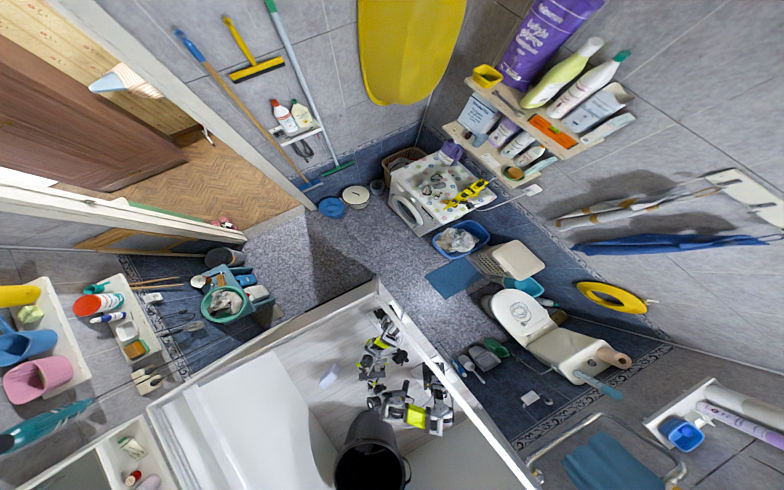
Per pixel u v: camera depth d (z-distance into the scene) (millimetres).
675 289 1017
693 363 1094
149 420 970
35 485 591
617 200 901
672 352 1194
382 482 955
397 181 1553
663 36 582
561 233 1338
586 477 826
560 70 702
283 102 964
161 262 1633
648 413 990
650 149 755
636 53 638
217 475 673
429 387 1202
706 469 763
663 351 1222
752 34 490
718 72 554
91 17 509
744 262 761
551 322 1664
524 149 1145
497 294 1684
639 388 1104
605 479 801
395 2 693
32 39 1494
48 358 778
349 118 1262
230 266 2049
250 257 2219
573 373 1266
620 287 1262
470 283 2118
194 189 2430
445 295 2092
